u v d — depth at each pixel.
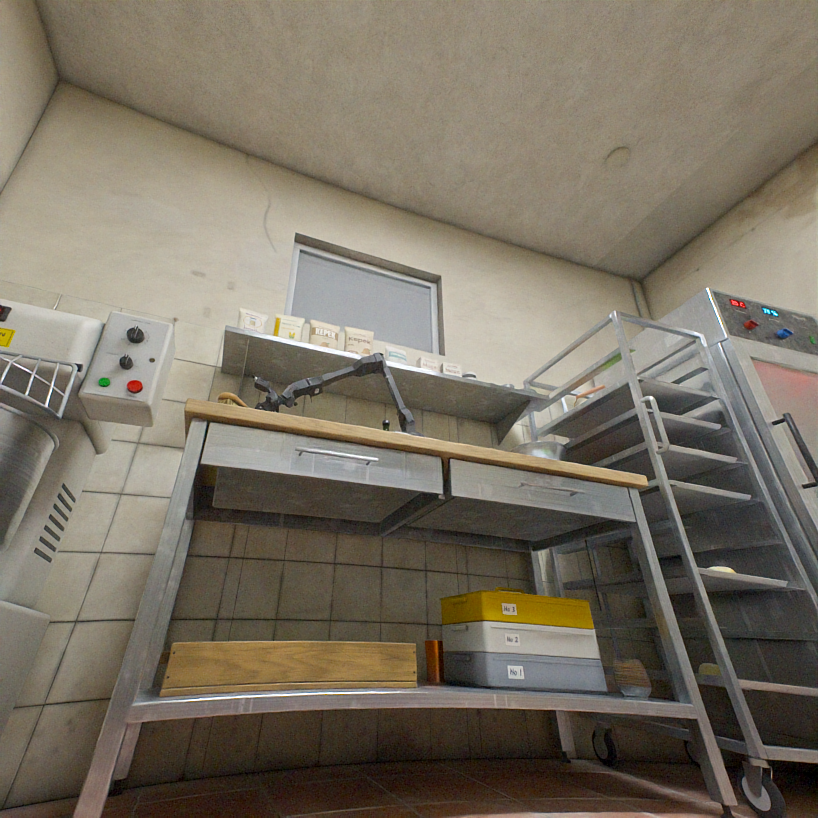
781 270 2.701
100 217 2.199
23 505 1.099
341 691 1.114
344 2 2.136
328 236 2.662
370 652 1.261
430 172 2.782
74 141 2.334
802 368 2.242
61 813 1.252
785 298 2.651
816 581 1.752
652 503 1.957
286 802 1.213
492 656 1.370
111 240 2.166
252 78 2.391
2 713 1.295
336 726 1.639
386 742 1.672
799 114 2.584
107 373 1.333
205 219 2.405
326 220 2.712
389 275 2.804
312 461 1.307
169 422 1.886
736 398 2.083
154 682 1.527
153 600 1.044
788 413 1.937
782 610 1.826
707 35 2.269
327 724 1.633
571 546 2.091
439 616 1.919
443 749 1.726
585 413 2.226
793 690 1.538
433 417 2.354
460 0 2.126
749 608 1.919
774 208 2.814
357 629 1.788
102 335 1.380
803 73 2.428
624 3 2.155
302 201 2.710
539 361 2.818
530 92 2.424
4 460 1.024
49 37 2.323
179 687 1.092
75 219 2.152
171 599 1.570
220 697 1.014
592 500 1.601
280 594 1.748
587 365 2.951
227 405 1.263
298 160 2.736
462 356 2.617
